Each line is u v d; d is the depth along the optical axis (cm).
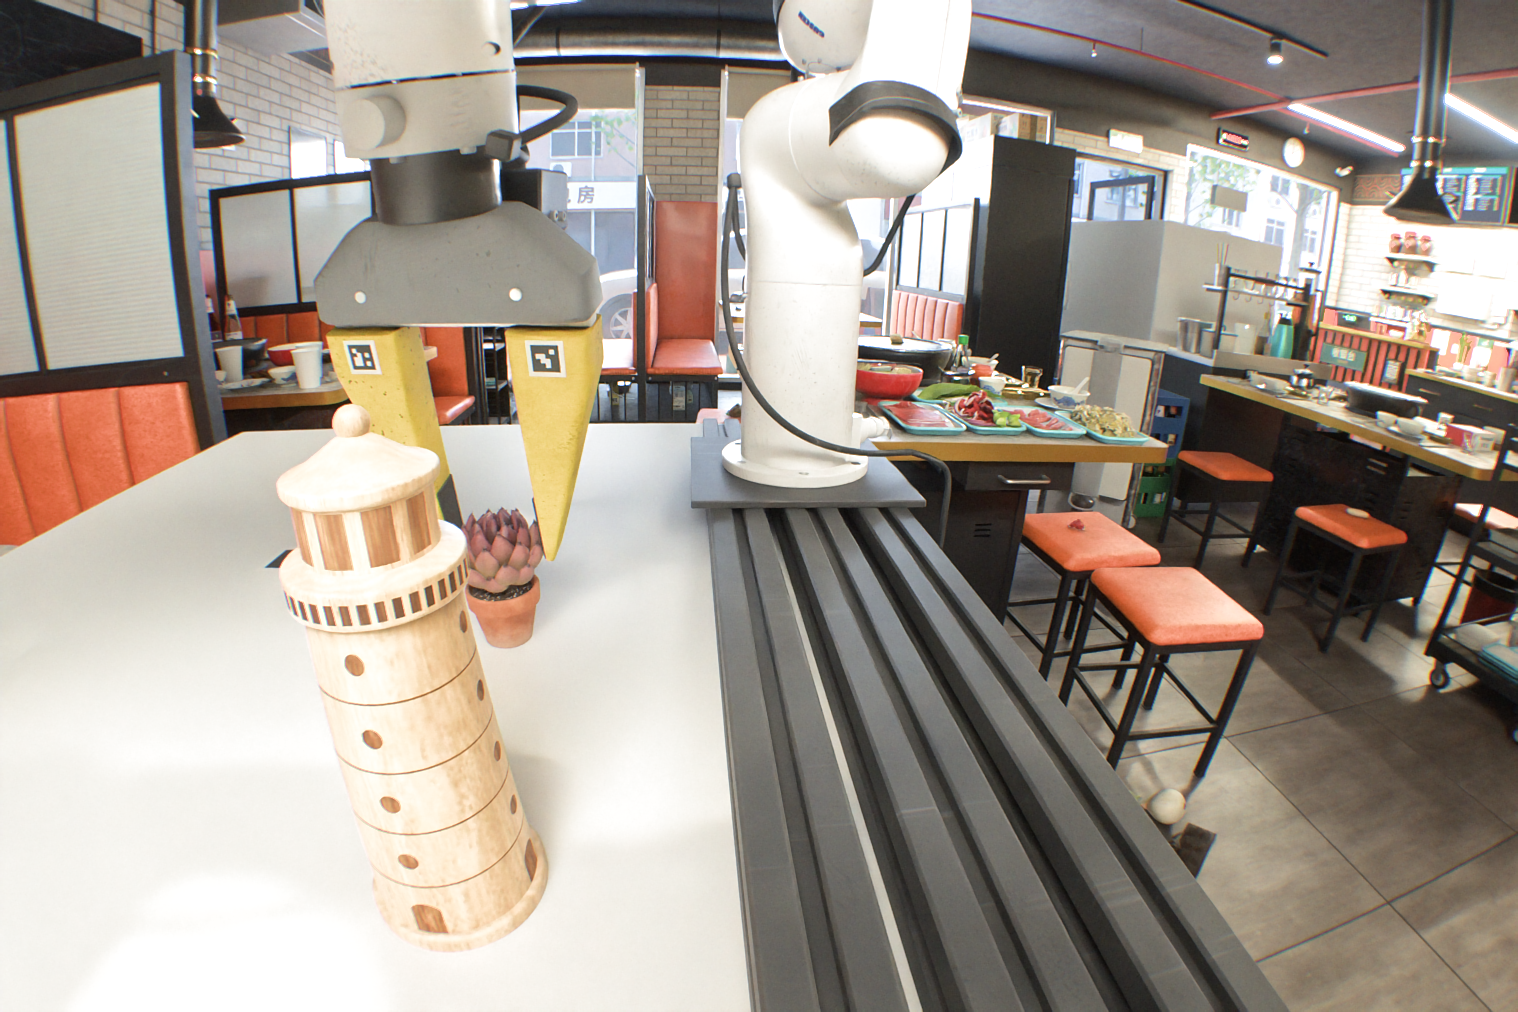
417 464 16.5
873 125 38.5
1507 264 395.0
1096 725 160.4
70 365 105.1
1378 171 514.4
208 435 114.0
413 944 19.1
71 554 43.3
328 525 14.9
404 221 24.0
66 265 98.0
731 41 417.3
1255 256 342.2
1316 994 82.6
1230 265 342.1
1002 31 424.4
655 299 433.2
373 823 17.6
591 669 36.2
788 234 47.2
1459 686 162.9
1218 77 384.1
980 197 383.7
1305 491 237.0
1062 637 202.3
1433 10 157.4
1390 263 513.7
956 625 34.3
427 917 18.9
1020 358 410.3
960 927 17.4
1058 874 20.5
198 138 169.4
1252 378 255.1
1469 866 99.6
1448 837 108.5
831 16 40.7
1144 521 302.5
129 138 92.4
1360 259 556.3
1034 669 30.4
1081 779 23.5
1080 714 165.0
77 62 157.1
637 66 448.5
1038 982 15.6
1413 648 187.0
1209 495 304.3
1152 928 16.7
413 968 18.4
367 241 25.4
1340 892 101.7
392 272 26.2
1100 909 17.8
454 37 20.0
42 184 91.1
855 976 16.0
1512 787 118.2
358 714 16.3
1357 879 103.7
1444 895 94.7
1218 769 141.1
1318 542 230.1
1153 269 342.5
